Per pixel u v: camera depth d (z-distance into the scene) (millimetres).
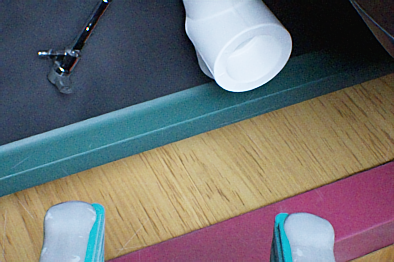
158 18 440
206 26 414
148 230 513
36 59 426
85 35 419
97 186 531
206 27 414
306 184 536
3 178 445
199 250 493
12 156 454
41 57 426
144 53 451
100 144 460
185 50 461
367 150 553
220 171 540
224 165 543
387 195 519
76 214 228
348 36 503
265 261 489
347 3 485
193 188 532
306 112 571
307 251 223
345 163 547
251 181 536
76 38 421
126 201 525
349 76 500
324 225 232
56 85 441
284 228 231
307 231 228
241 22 405
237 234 500
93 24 417
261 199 528
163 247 493
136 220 517
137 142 466
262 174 540
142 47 448
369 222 507
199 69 473
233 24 406
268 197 529
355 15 494
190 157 546
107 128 467
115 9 425
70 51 422
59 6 411
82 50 433
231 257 490
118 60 447
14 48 416
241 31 402
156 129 467
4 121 442
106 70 448
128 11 429
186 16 426
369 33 508
